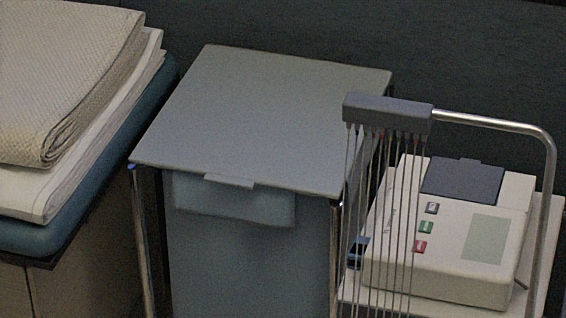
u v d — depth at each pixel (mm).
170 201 2510
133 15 2608
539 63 2633
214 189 2412
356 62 2773
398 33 2697
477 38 2644
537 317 2096
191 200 2440
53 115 2353
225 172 2380
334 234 2369
